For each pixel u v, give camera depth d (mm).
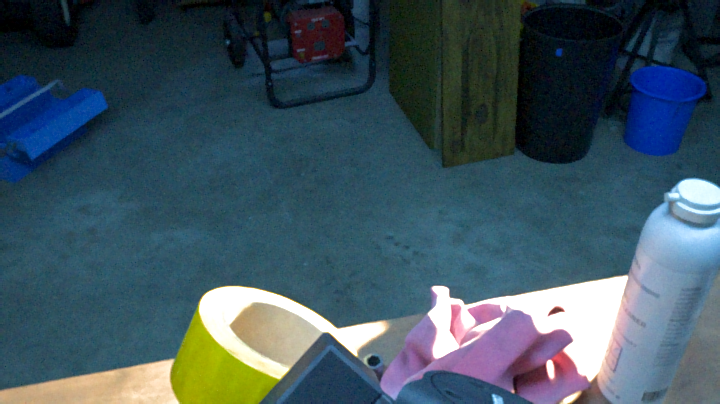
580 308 753
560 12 2523
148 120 2910
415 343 672
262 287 2068
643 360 596
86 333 1932
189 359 397
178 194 2468
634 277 570
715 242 516
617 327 610
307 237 2254
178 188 2498
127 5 4028
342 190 2464
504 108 2519
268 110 2956
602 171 2524
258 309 458
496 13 2338
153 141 2770
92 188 2511
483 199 2401
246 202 2419
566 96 2372
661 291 547
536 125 2497
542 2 3194
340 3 3311
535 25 2521
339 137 2761
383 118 2877
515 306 635
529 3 2800
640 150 2615
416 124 2778
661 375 604
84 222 2347
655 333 574
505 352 616
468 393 244
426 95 2593
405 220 2315
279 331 467
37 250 2232
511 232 2251
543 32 2557
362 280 2083
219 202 2423
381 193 2444
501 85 2471
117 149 2727
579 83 2335
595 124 2521
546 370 651
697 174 2495
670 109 2458
